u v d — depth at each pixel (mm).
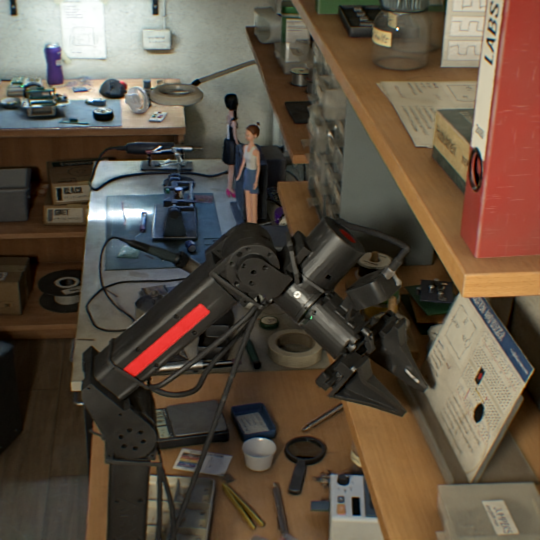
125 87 3567
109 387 1226
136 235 2666
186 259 2327
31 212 3604
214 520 1678
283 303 1214
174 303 1200
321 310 1198
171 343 1212
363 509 1621
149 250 2291
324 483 1763
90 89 3599
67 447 3108
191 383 2032
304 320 1215
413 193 916
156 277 2469
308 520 1683
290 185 1876
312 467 1806
